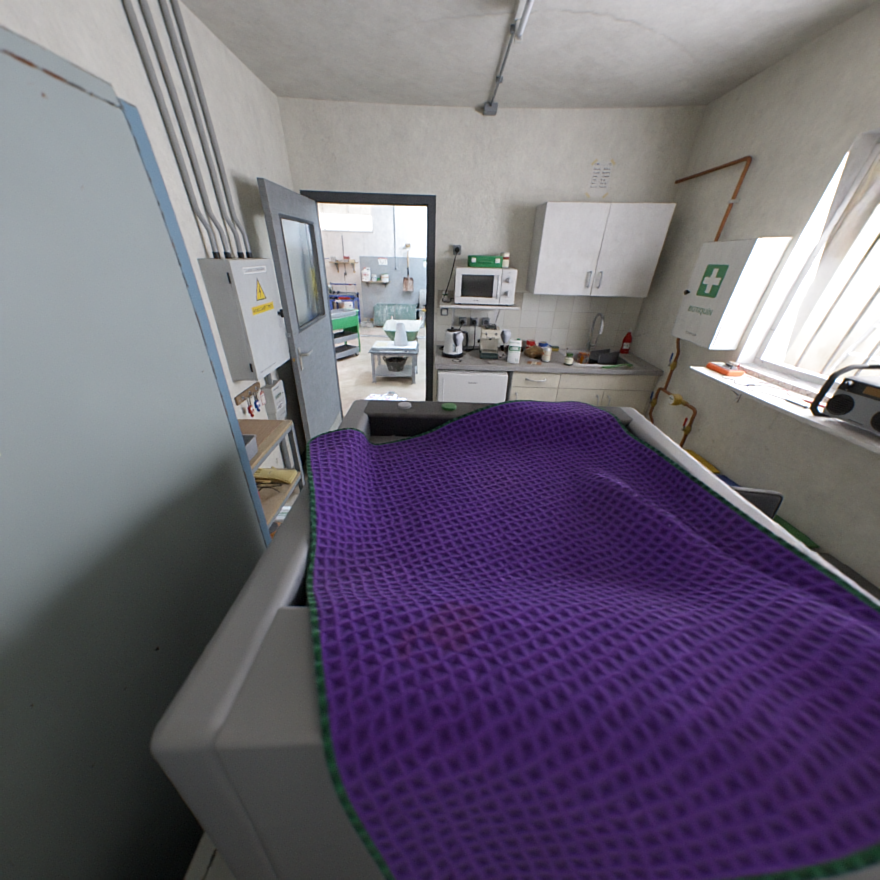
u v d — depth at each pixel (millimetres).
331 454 320
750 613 194
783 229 1865
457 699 149
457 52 1827
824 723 153
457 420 410
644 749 141
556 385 2820
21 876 224
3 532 197
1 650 201
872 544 1477
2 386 194
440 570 240
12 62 204
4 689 204
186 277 320
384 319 8208
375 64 1966
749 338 2015
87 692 247
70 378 224
